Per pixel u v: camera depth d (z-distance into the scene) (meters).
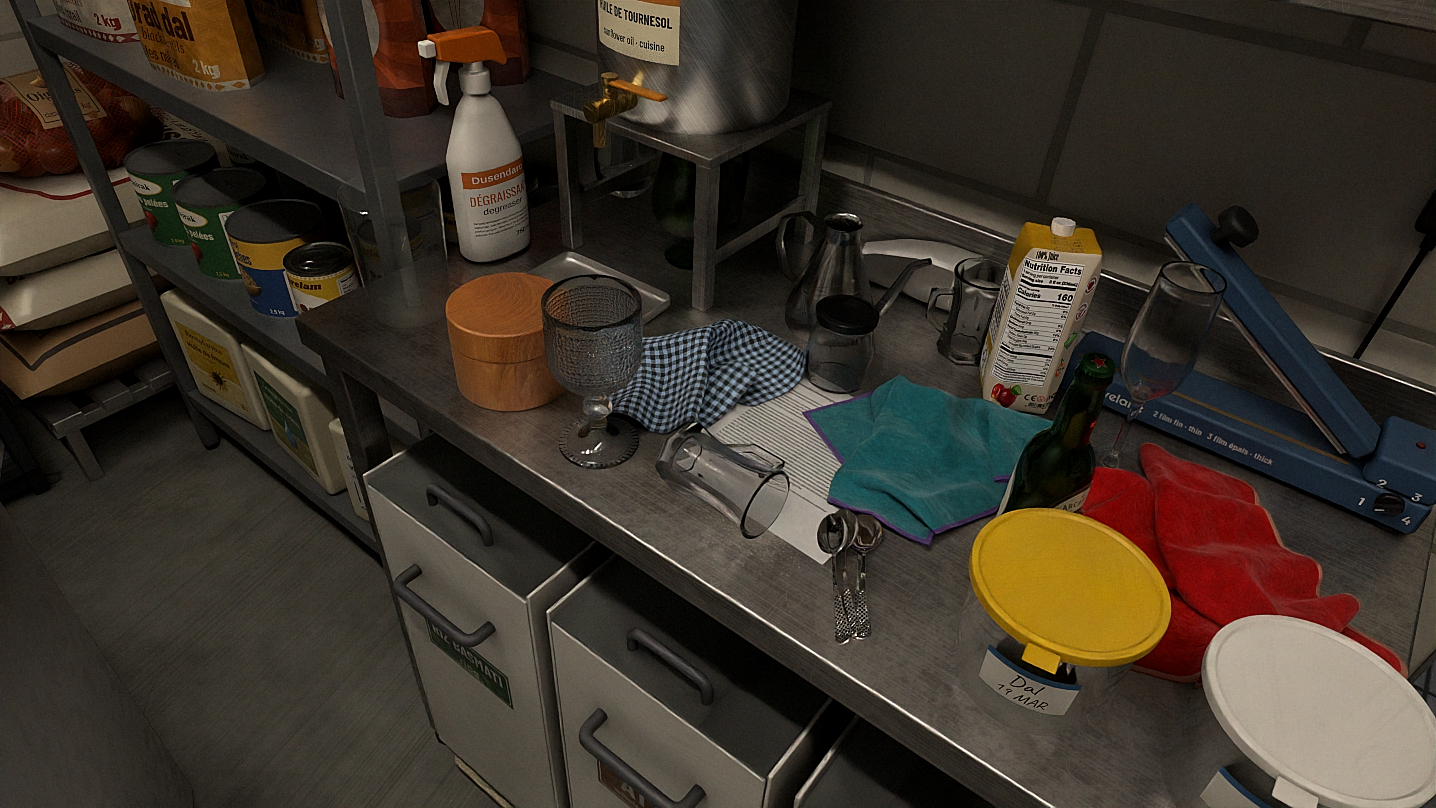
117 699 1.195
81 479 2.021
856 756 0.954
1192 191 0.924
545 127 1.256
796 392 0.935
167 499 1.986
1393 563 0.789
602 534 0.800
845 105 1.125
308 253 1.438
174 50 1.270
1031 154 1.009
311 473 1.786
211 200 1.549
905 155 1.107
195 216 1.543
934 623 0.714
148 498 1.986
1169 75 0.885
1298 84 0.823
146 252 1.693
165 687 1.629
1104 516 0.785
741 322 0.984
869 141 1.129
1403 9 0.548
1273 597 0.733
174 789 1.327
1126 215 0.977
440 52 0.941
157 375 2.007
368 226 1.515
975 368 0.986
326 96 1.291
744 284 1.099
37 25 1.467
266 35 1.437
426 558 1.099
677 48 0.904
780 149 1.221
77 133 1.618
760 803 0.859
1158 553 0.770
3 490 1.911
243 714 1.595
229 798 1.478
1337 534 0.814
